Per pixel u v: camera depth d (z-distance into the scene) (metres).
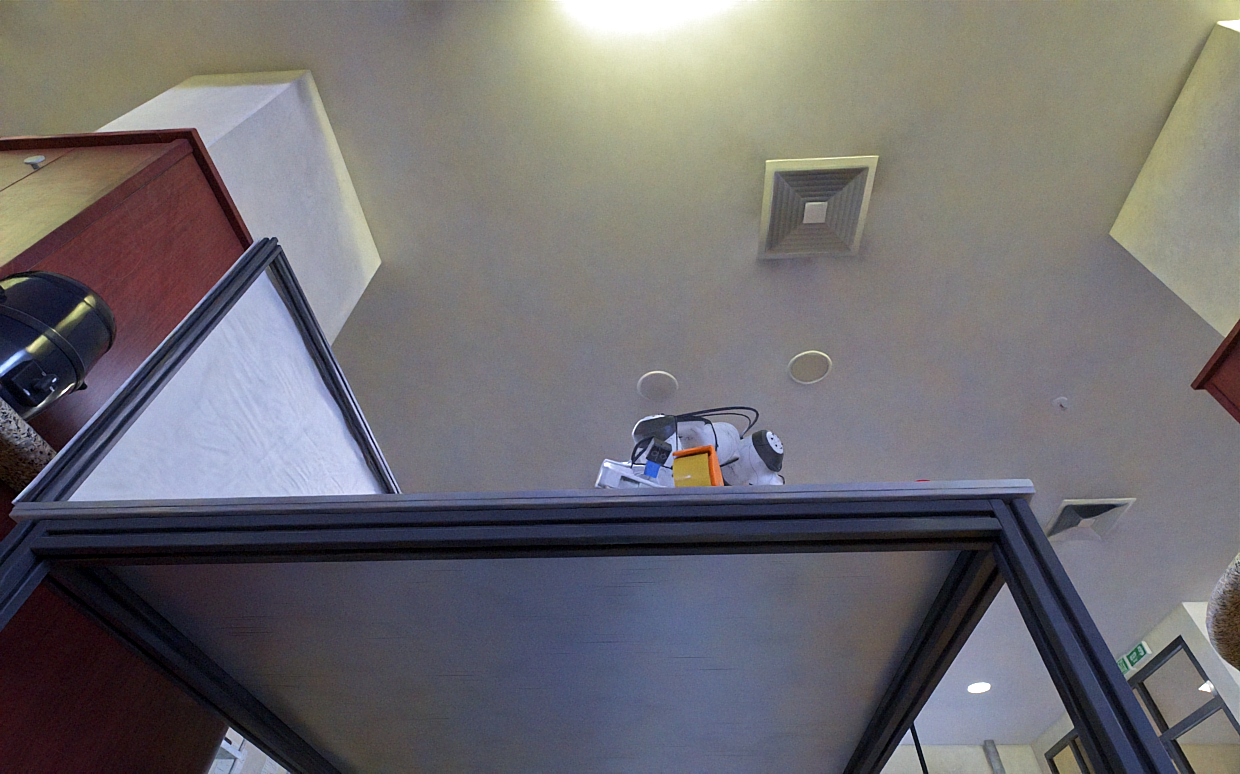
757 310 3.062
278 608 0.972
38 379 0.990
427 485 4.015
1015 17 2.203
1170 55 2.278
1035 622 0.677
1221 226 2.203
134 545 0.782
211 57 2.323
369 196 2.686
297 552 0.794
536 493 0.795
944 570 0.876
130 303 1.440
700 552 0.775
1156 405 3.460
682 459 0.860
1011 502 0.764
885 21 2.216
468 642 1.042
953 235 2.776
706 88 2.374
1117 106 2.400
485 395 3.472
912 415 3.535
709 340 3.191
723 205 2.694
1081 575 4.636
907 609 0.950
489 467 3.887
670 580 0.903
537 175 2.614
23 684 1.039
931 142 2.501
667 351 3.243
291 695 1.201
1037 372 3.309
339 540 0.771
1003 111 2.418
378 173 2.616
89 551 0.790
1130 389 3.382
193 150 1.642
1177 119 2.376
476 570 0.891
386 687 1.170
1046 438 3.649
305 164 2.294
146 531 0.807
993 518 0.745
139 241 1.469
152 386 1.024
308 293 2.289
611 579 0.903
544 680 1.140
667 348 3.230
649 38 2.262
